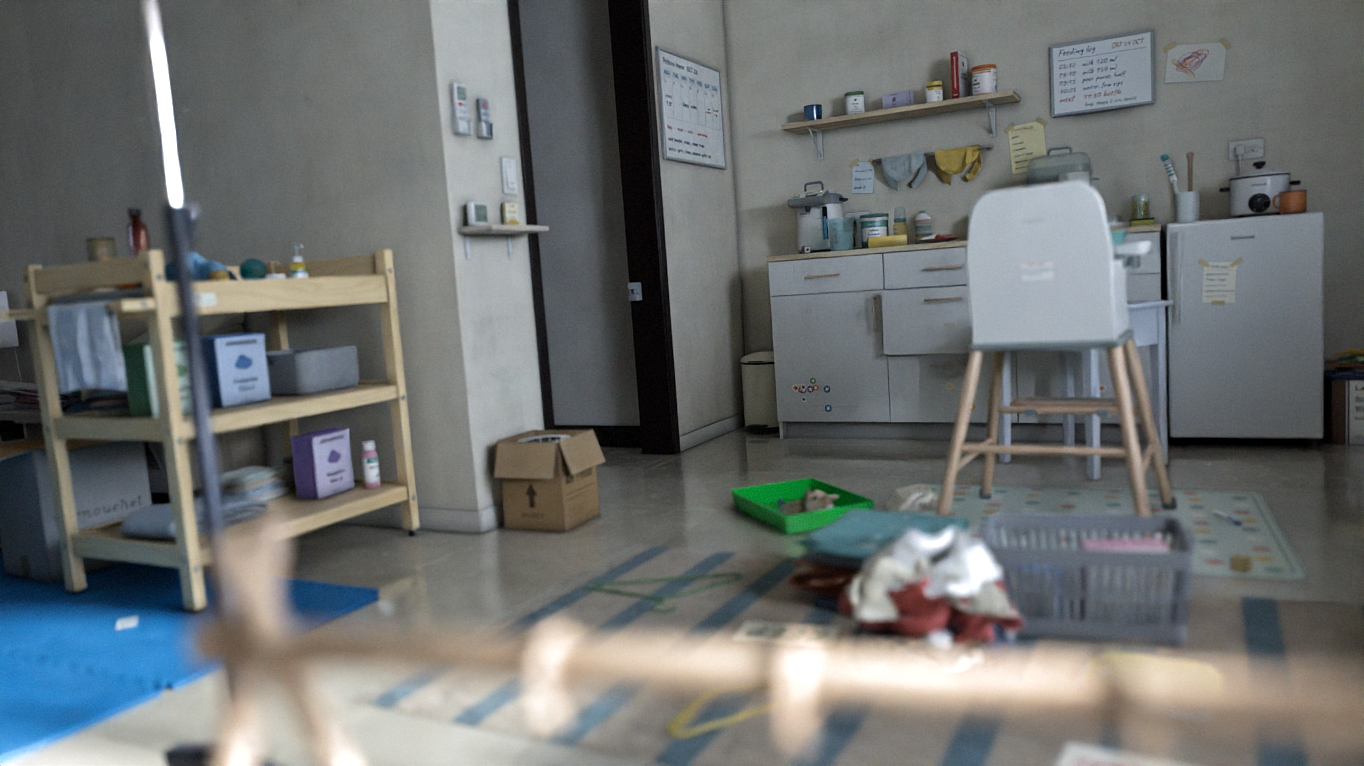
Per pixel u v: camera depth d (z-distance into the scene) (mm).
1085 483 3158
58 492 2627
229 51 3332
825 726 1584
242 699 551
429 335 3069
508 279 3220
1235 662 1715
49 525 2790
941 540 1714
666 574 2479
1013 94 4022
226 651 558
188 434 2398
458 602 2385
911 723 1573
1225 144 3851
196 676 2001
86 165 3795
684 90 4363
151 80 1290
